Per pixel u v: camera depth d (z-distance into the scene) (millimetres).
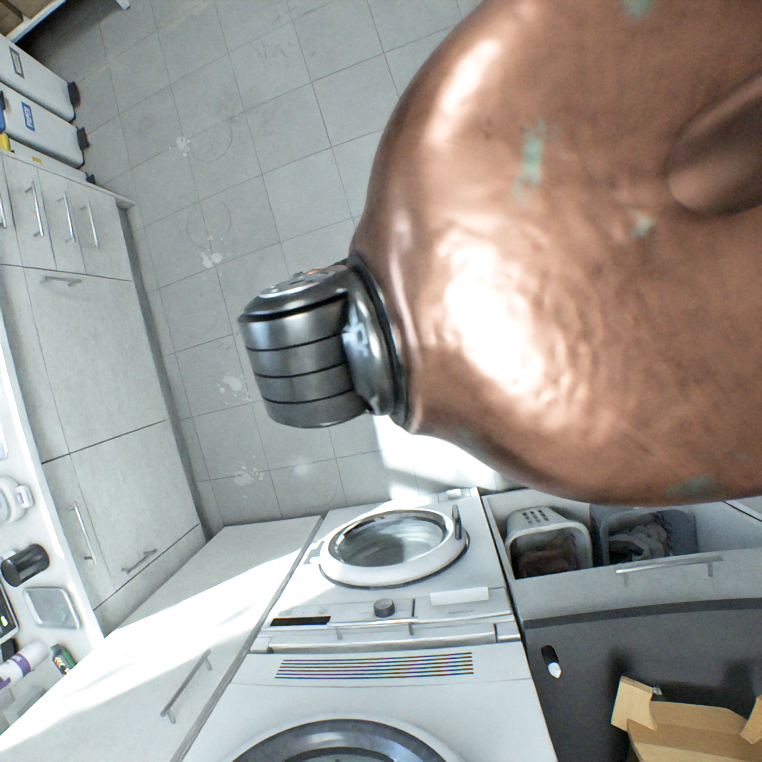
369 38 1407
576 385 204
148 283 1879
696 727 567
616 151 176
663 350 186
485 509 1386
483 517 1289
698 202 164
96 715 792
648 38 164
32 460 1070
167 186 1772
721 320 175
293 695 757
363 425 1680
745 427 180
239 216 1694
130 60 1724
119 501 1402
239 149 1644
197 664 851
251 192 1661
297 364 295
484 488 1569
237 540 1664
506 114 189
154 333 1908
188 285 1818
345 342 283
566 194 187
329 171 1551
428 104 206
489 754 524
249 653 973
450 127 201
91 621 1118
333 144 1527
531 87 182
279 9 1485
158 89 1707
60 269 1342
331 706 705
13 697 1343
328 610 1023
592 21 169
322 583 1174
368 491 1718
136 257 1878
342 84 1471
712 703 642
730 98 138
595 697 706
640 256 182
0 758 711
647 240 180
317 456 1762
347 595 1077
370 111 1461
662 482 202
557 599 801
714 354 179
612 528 1224
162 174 1770
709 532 1003
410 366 249
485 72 189
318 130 1534
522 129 188
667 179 171
